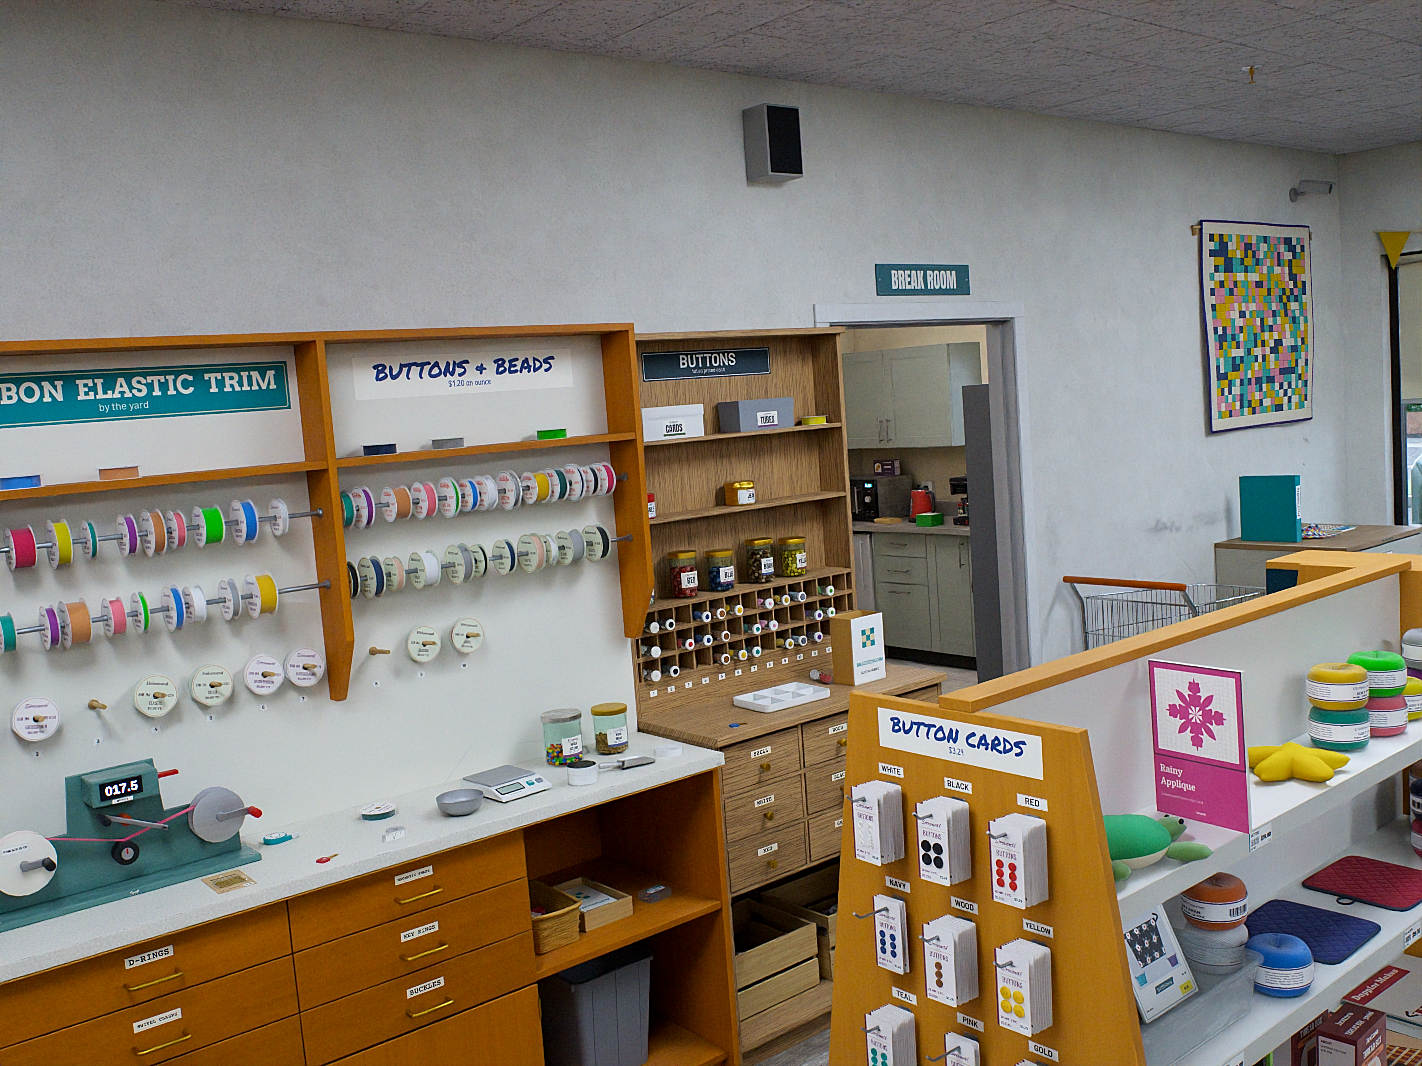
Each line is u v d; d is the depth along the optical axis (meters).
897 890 2.018
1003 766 1.827
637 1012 3.424
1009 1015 1.791
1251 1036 1.961
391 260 3.396
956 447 8.850
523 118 3.632
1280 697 2.475
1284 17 3.880
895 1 3.451
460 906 2.949
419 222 3.442
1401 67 4.676
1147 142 5.580
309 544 3.055
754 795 3.532
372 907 2.812
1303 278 6.431
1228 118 5.460
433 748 3.276
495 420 3.359
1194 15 3.789
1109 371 5.450
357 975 2.794
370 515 3.038
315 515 2.991
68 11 2.882
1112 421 5.474
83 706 2.749
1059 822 1.766
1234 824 2.035
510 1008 3.040
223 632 2.933
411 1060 2.882
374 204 3.360
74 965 2.430
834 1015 2.166
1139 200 5.554
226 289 3.127
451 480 3.196
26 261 2.847
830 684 3.948
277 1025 2.684
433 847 2.868
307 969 2.723
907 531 8.446
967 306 4.840
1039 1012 1.778
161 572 2.843
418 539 3.232
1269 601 2.442
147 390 2.811
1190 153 5.799
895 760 1.988
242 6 3.084
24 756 2.678
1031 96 4.762
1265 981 2.070
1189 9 3.720
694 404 3.807
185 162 3.056
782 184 4.253
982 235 4.901
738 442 4.054
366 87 3.336
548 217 3.694
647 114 3.901
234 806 2.774
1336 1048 2.235
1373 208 6.585
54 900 2.594
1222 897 2.144
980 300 4.905
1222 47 4.204
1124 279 5.499
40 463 2.681
